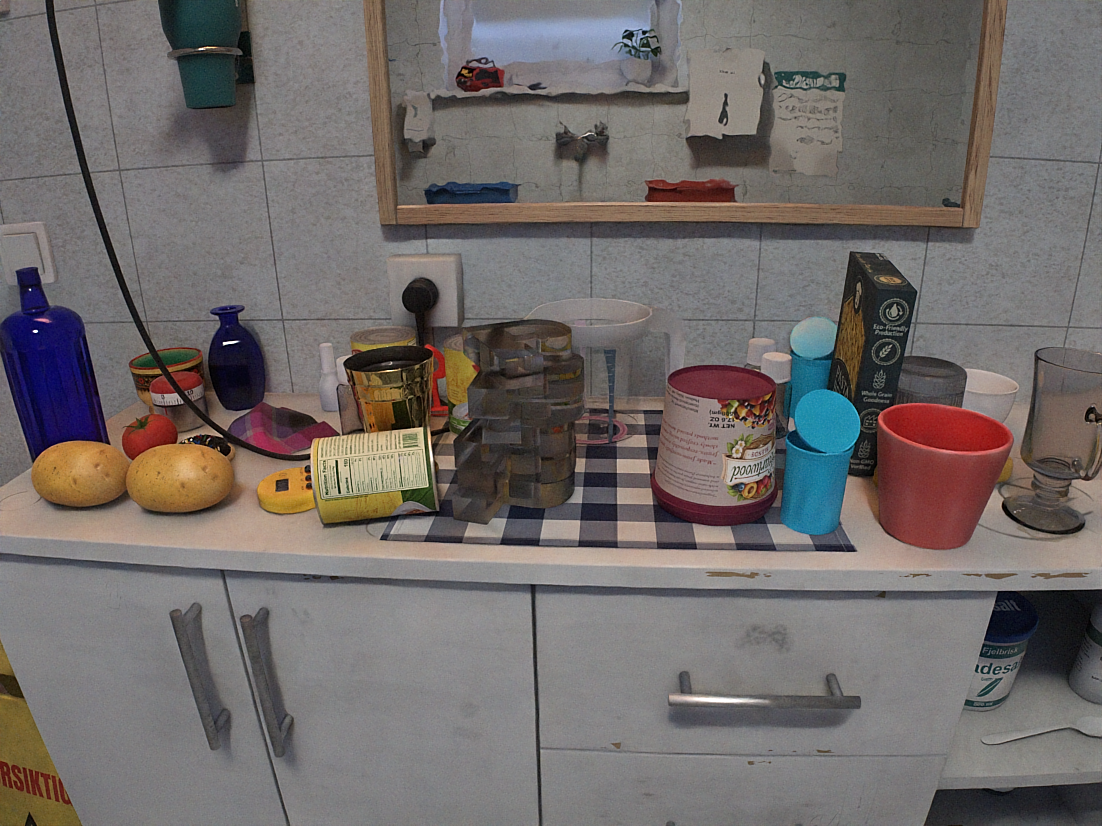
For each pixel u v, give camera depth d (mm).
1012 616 744
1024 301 850
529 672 640
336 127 843
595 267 882
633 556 588
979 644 594
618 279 885
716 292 881
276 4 795
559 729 663
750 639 609
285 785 727
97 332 967
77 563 642
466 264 893
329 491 604
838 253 851
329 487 604
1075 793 902
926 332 876
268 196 880
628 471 730
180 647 619
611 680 636
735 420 593
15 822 939
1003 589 559
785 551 589
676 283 881
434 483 617
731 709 639
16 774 926
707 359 913
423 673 651
